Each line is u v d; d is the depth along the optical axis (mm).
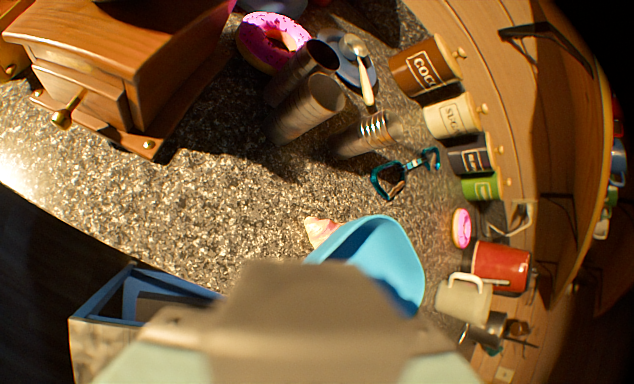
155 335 56
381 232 160
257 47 168
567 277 298
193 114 181
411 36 265
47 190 128
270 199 225
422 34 245
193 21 76
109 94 95
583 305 333
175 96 161
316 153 246
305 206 245
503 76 205
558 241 415
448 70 223
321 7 231
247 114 204
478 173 430
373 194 295
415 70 268
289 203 235
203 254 201
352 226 132
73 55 54
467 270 490
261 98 209
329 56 153
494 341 546
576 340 317
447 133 352
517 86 194
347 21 258
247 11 182
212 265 205
